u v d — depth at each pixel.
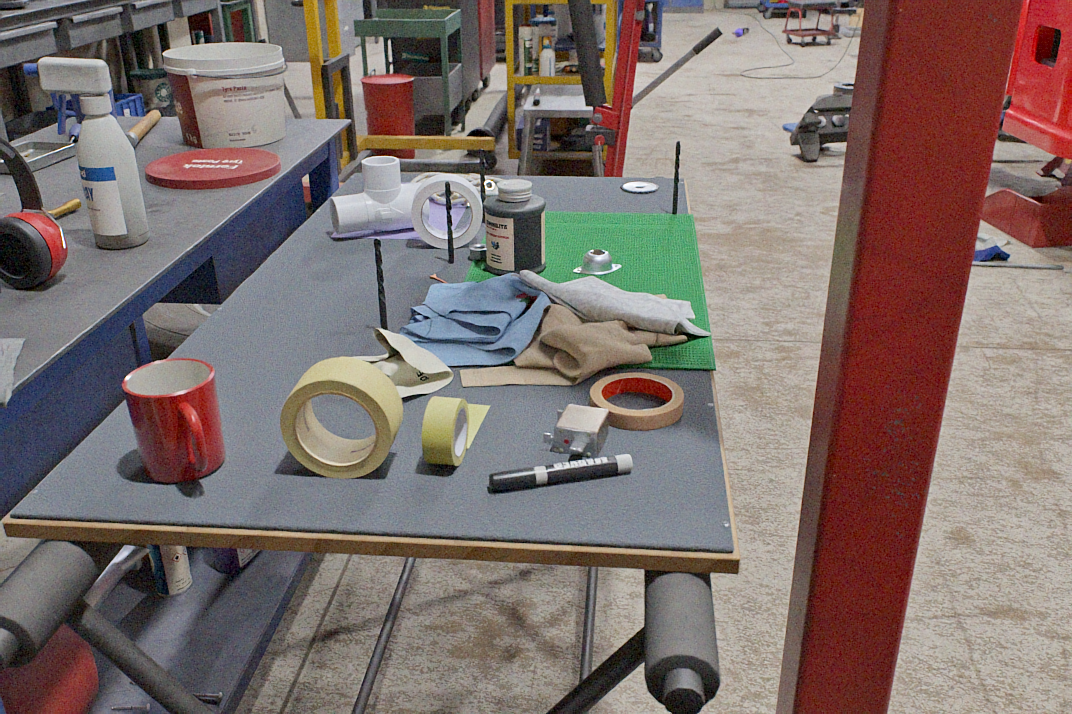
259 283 1.417
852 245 0.860
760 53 8.666
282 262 1.496
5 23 3.857
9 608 0.819
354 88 7.334
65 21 4.261
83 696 1.430
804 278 3.710
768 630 1.960
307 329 1.267
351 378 0.907
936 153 0.806
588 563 0.855
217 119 1.801
